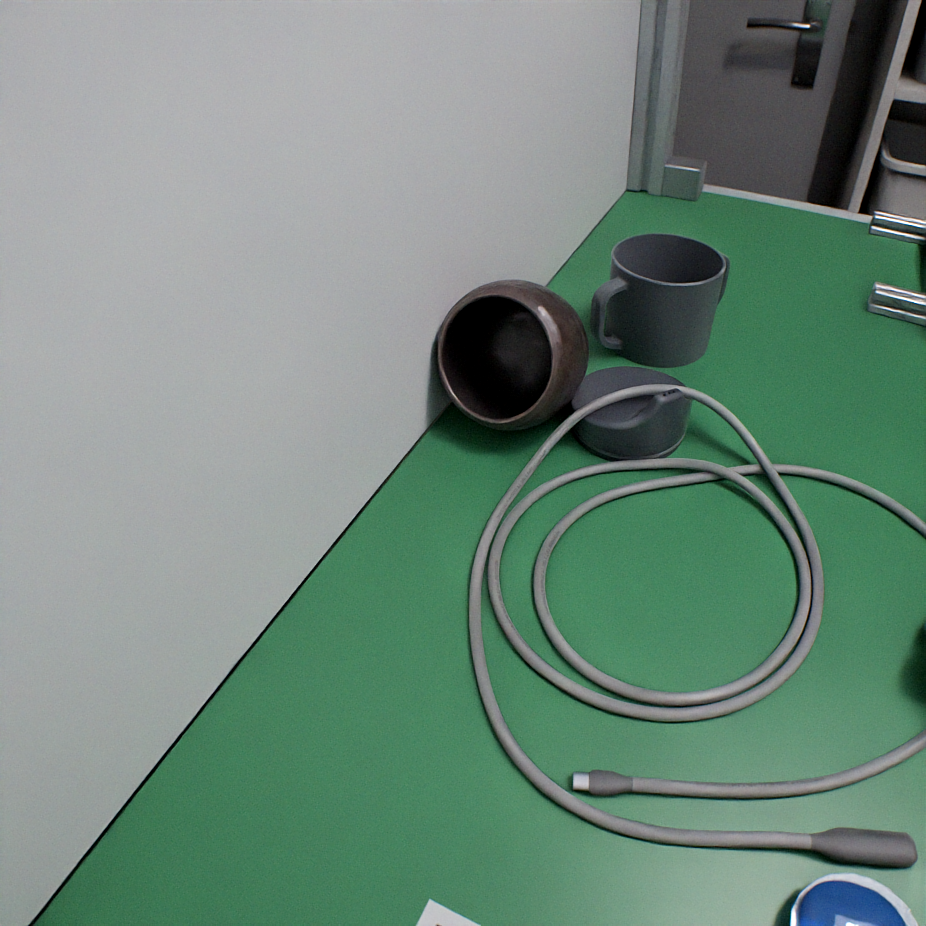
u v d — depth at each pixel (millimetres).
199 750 273
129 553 224
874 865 217
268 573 307
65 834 227
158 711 261
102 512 208
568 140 488
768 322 484
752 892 217
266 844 243
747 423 402
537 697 283
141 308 198
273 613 321
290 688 293
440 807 251
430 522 361
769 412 408
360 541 355
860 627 292
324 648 308
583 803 243
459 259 386
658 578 323
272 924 221
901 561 317
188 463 239
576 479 375
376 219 298
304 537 326
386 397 359
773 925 208
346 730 277
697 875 223
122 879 233
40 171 154
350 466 347
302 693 291
